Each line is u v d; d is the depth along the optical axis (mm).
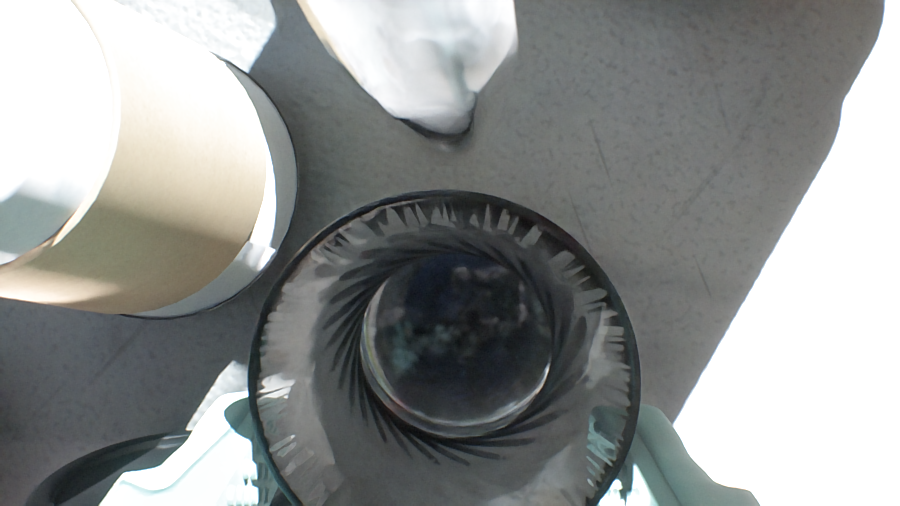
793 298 201
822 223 200
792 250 200
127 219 124
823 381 201
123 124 114
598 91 201
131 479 105
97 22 114
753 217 200
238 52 204
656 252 202
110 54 114
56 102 101
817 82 199
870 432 201
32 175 101
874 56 198
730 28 199
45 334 208
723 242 201
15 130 98
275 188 178
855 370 201
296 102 204
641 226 202
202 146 139
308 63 203
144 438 192
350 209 204
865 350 201
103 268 130
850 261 200
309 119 204
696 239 201
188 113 135
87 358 208
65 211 111
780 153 200
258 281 205
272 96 204
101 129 112
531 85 201
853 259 200
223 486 105
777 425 202
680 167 201
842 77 199
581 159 202
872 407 201
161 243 138
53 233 113
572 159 202
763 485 203
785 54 199
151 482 104
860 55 198
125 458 186
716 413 202
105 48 113
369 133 203
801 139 199
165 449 191
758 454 202
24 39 98
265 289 205
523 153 202
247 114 163
